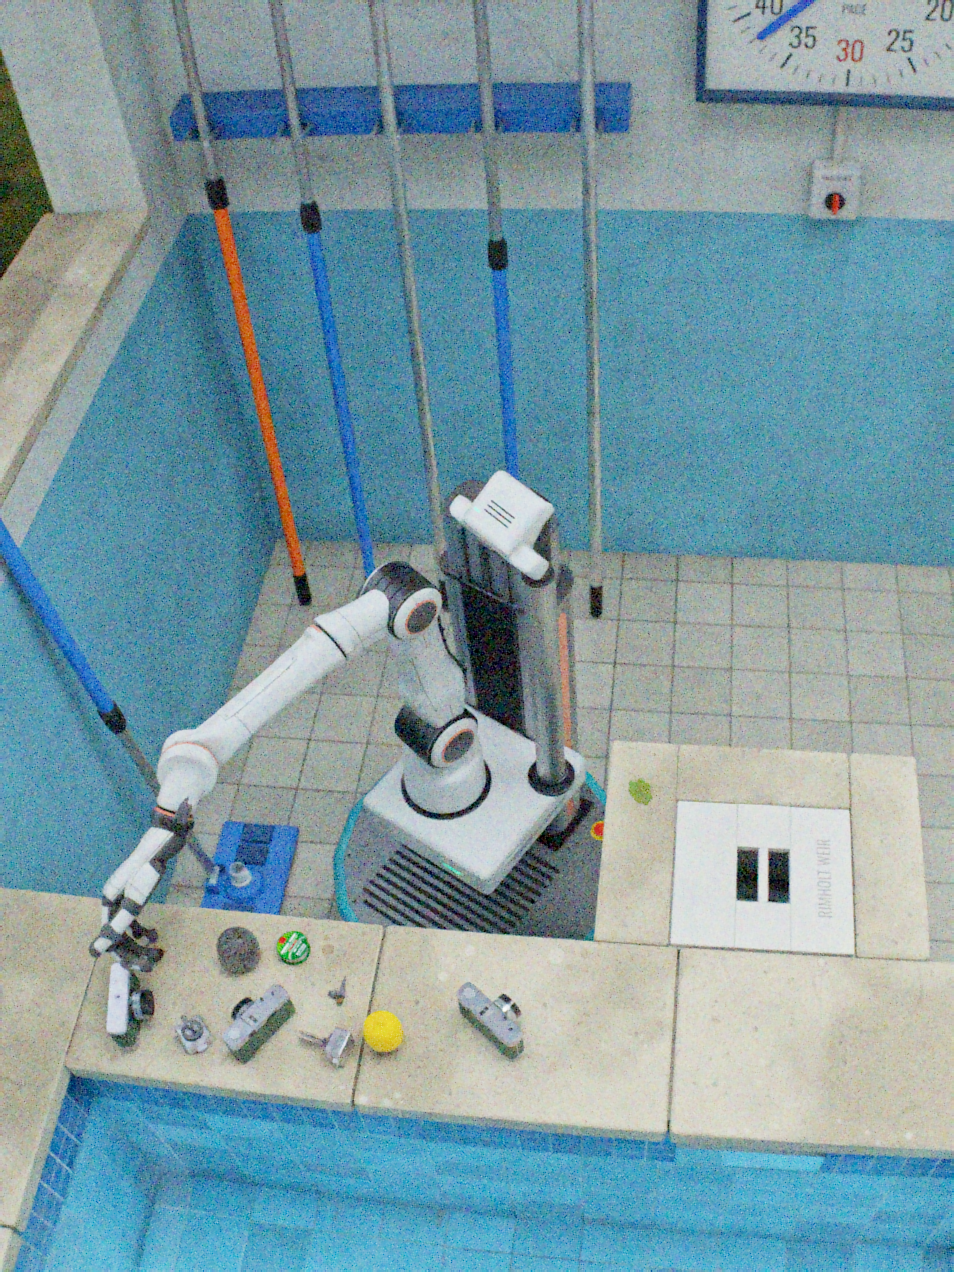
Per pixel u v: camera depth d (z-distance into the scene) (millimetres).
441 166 2778
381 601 1981
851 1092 1777
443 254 2958
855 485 3333
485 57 2433
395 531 3702
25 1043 1927
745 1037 1846
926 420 3133
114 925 1826
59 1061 1905
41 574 2359
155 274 2789
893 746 3154
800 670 3329
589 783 2853
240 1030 1846
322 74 2637
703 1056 1834
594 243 2694
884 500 3358
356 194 2860
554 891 2688
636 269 2920
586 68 2417
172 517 2984
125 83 2548
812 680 3305
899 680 3281
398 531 3701
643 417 3258
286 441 3484
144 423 2790
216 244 3011
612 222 2832
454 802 2373
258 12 2540
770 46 2408
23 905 2087
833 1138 1737
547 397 3250
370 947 1993
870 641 3370
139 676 2841
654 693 3322
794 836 2055
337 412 3115
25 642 2311
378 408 3352
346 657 1969
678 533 3559
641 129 2645
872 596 3468
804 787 2111
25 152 5542
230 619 3425
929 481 3285
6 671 2245
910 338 2954
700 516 3498
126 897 1843
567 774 2427
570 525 3591
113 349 2606
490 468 3465
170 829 1877
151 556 2874
